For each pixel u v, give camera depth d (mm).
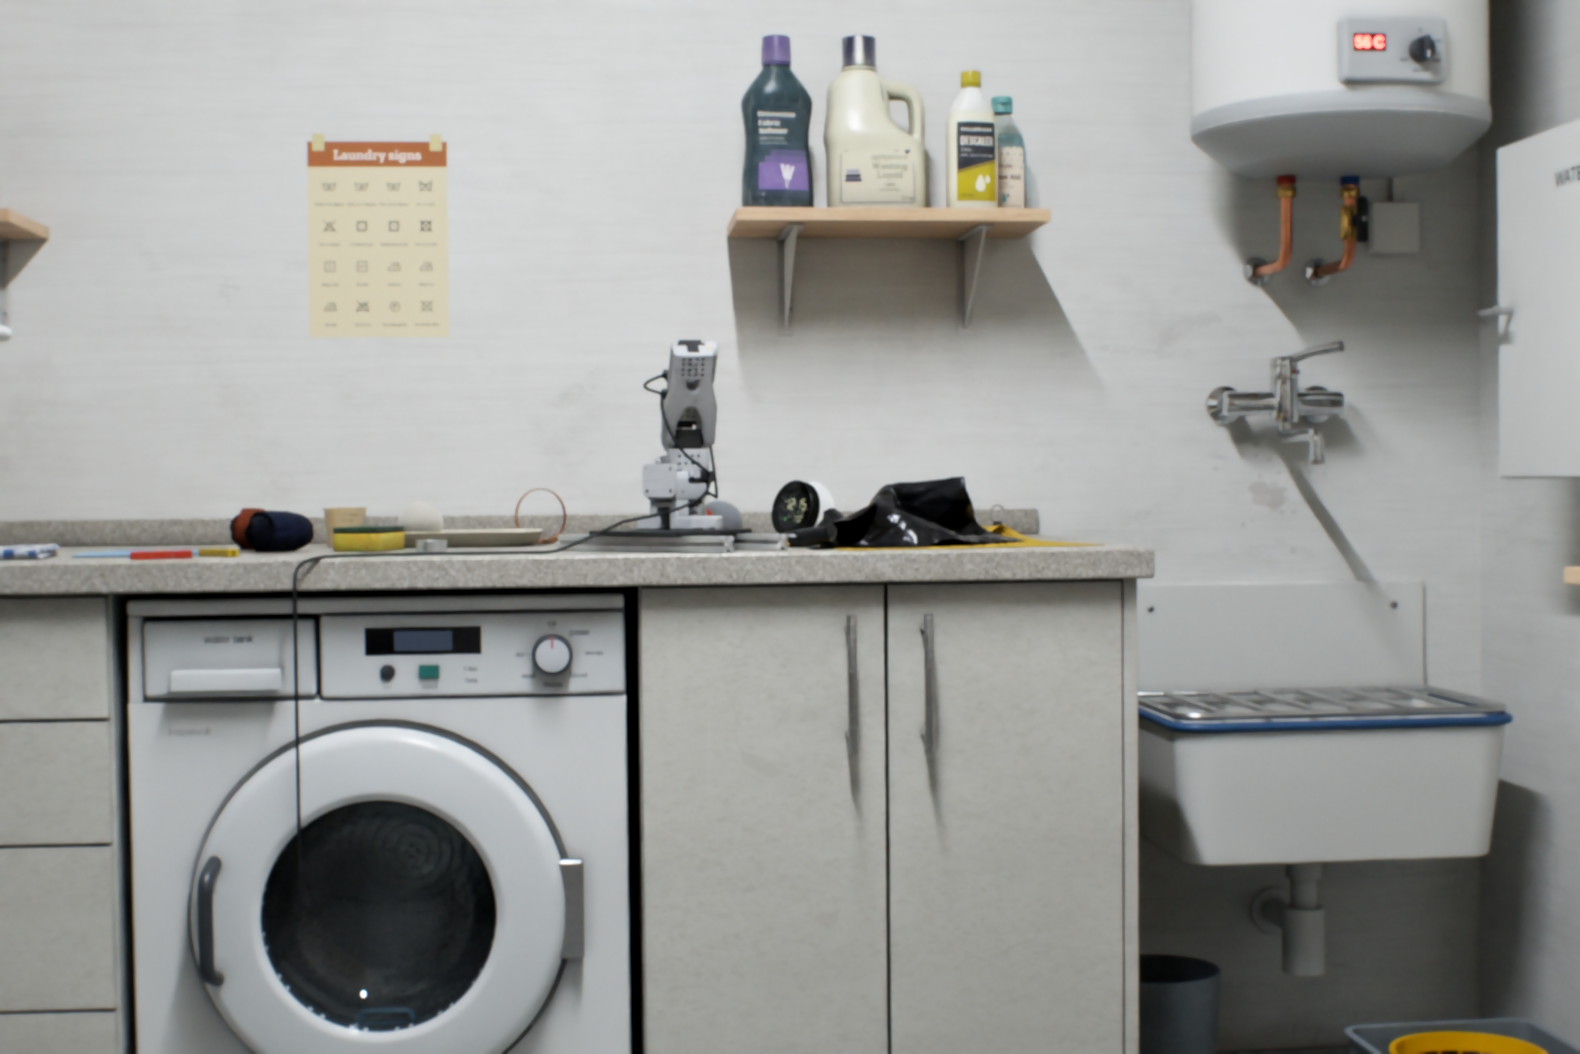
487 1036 2488
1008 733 2567
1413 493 3311
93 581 2428
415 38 3142
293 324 3133
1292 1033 3310
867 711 2549
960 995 2568
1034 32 3236
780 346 3206
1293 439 3150
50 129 3091
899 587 2550
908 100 3103
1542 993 3113
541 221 3166
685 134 3185
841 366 3216
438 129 3148
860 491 3223
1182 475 3273
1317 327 3290
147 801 2485
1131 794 2584
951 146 3077
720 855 2535
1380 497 3306
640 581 2492
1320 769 2948
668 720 2525
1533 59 3105
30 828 2453
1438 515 3316
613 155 3175
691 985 2535
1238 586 3273
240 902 2454
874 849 2554
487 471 3166
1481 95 2915
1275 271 3182
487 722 2524
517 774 2530
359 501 3148
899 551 2524
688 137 3186
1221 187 3270
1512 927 3217
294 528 2708
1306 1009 3311
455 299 3156
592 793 2538
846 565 2516
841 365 3216
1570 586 3013
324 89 3130
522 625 2522
